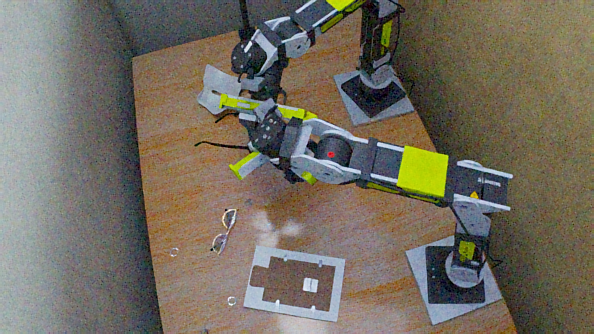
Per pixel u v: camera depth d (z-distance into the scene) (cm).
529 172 93.0
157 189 110.9
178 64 132.0
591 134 69.5
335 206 107.0
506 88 94.1
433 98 135.4
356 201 107.4
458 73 114.9
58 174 74.1
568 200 80.5
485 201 55.5
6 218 53.1
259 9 161.4
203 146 116.8
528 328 105.5
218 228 105.1
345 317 93.8
